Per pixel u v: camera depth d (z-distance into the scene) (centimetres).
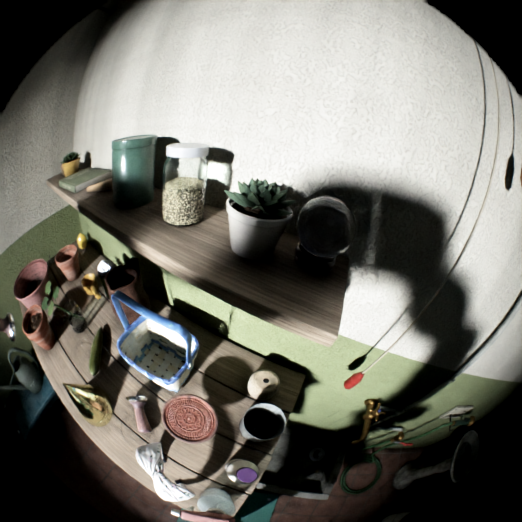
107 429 25.3
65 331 40.7
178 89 29.1
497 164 13.2
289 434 92.3
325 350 48.1
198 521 7.1
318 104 24.1
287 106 25.9
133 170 28.3
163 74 27.5
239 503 19.6
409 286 32.0
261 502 52.0
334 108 23.6
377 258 32.5
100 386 34.2
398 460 70.7
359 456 81.2
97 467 33.7
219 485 23.5
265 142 30.3
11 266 33.0
